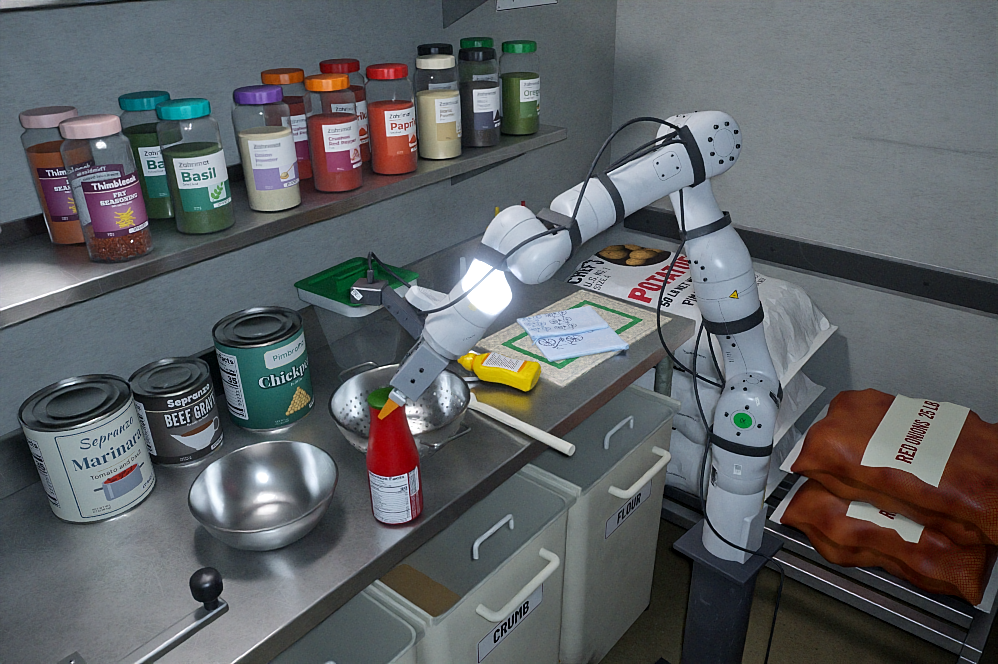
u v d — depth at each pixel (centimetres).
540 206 222.3
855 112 192.8
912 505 173.9
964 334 195.3
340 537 116.7
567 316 177.1
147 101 117.7
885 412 190.6
